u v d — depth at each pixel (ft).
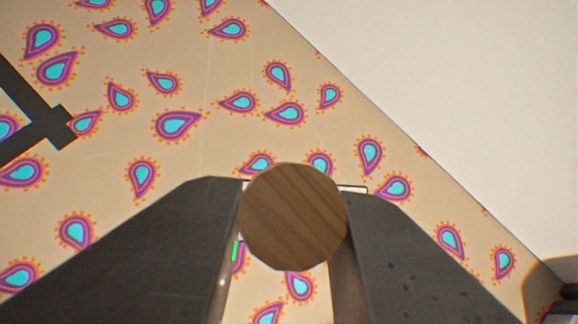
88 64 0.994
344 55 1.059
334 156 1.031
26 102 0.933
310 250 0.277
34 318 0.196
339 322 0.303
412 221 0.330
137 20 1.060
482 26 0.724
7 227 0.839
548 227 0.937
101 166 0.916
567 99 0.700
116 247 0.253
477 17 0.720
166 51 1.045
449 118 0.935
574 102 0.695
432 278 0.264
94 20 1.037
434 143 1.032
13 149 0.893
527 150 0.834
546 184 0.858
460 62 0.810
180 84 1.021
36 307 0.203
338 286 0.324
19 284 0.809
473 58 0.782
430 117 0.979
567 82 0.680
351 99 1.098
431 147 1.052
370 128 1.078
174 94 1.008
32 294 0.210
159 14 1.078
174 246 0.260
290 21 1.132
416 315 0.230
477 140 0.917
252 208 0.279
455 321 0.230
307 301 0.899
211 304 0.222
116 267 0.236
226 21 1.110
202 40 1.075
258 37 1.111
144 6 1.078
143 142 0.953
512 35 0.695
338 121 1.068
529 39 0.679
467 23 0.742
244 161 0.983
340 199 0.281
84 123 0.942
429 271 0.271
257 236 0.277
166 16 1.080
